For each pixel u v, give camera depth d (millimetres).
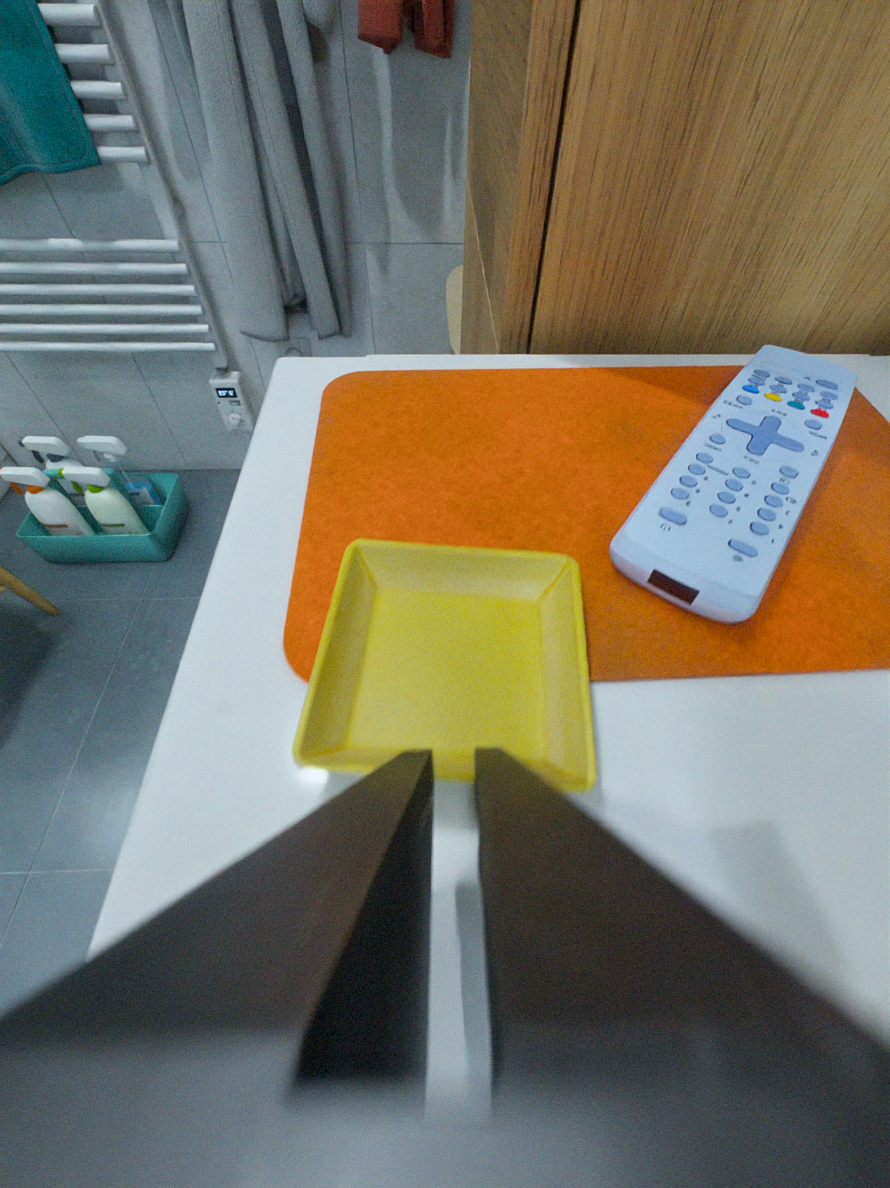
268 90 821
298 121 909
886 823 155
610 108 237
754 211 272
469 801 156
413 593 193
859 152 253
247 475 243
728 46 222
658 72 228
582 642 164
